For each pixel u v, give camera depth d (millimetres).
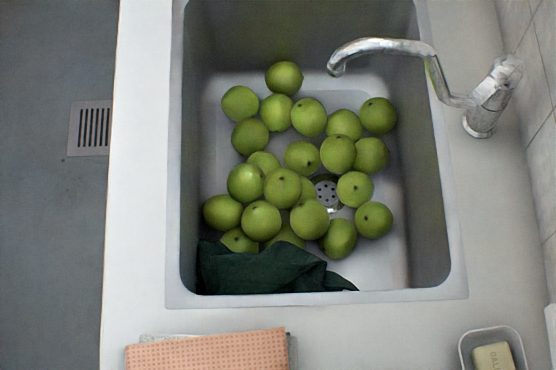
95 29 2296
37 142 2138
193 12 1253
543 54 1016
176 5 1211
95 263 1994
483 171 1096
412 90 1259
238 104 1366
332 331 1001
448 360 985
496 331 984
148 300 1016
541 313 1010
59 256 2001
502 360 951
